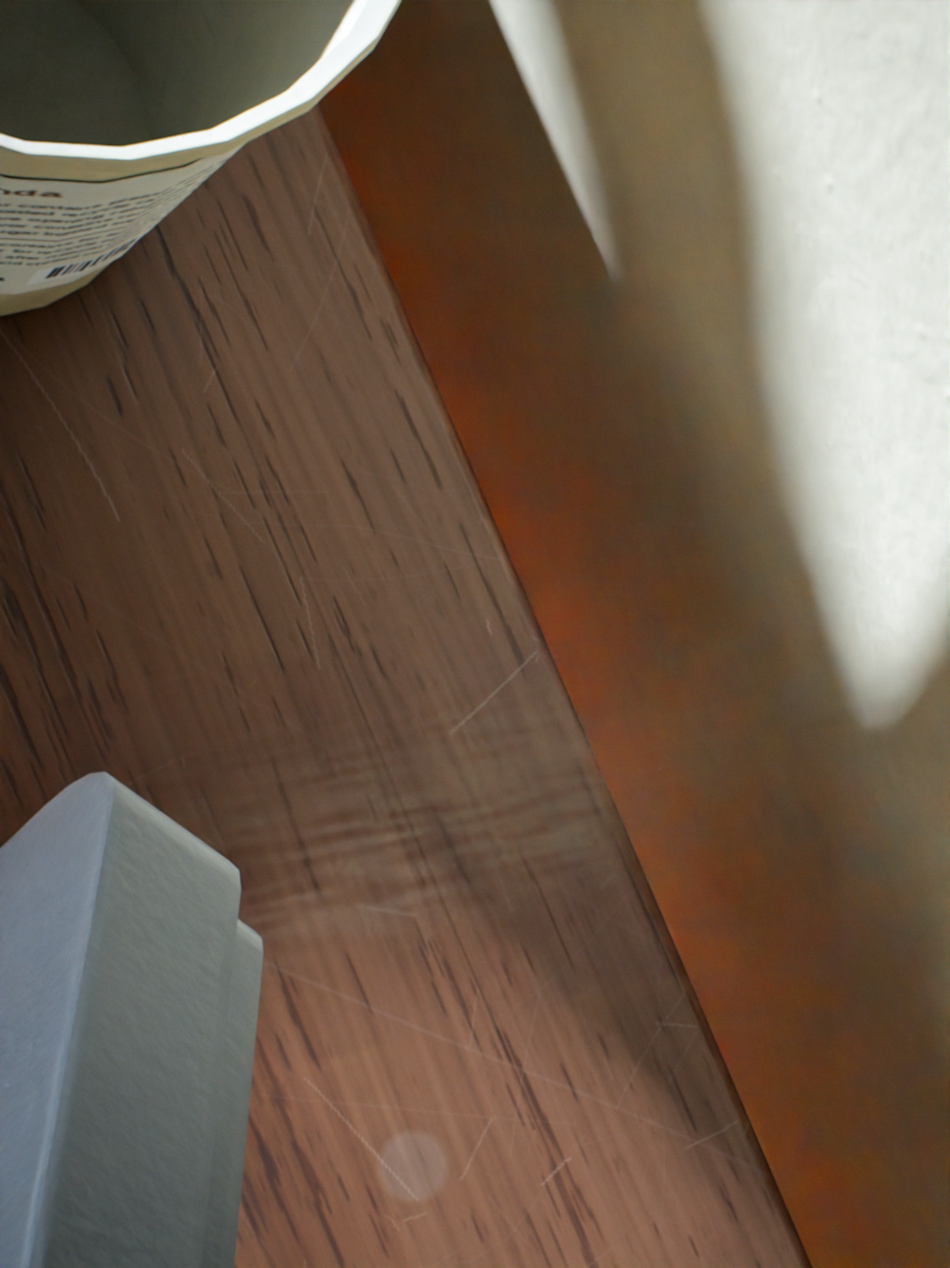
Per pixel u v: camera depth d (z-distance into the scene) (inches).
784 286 16.97
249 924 16.66
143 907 3.30
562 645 22.37
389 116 21.45
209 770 16.71
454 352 22.08
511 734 17.36
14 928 3.38
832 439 17.15
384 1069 16.79
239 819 16.73
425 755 17.16
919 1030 19.18
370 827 16.98
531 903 17.24
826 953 20.07
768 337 17.39
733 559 19.01
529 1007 17.14
